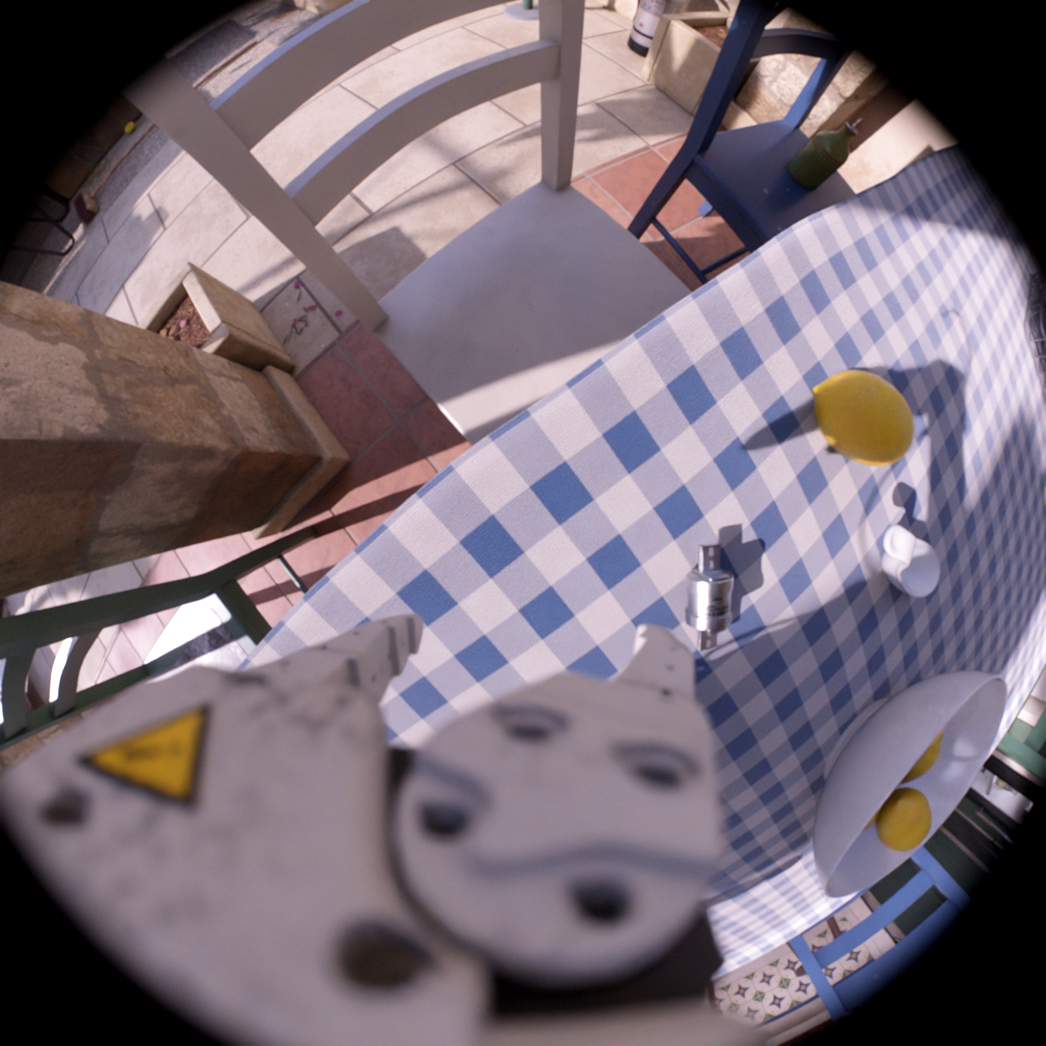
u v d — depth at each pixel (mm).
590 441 196
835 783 189
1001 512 205
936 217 155
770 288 178
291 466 724
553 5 134
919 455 198
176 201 768
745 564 210
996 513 205
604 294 457
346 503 954
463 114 762
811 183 387
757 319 184
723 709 226
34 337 174
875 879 160
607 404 191
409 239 845
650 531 207
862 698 230
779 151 394
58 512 242
